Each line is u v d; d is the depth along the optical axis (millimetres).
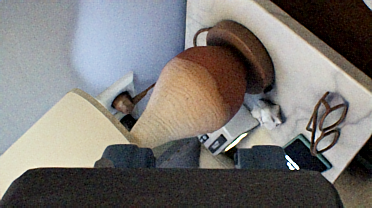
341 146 767
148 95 1063
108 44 819
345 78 657
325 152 813
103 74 871
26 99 757
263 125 919
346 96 680
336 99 701
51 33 696
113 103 938
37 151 618
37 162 608
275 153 111
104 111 627
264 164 106
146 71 981
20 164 613
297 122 821
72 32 728
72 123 628
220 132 916
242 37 748
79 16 715
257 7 705
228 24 768
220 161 1228
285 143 898
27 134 657
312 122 786
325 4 725
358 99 664
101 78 875
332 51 669
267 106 827
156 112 722
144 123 722
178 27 955
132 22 826
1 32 625
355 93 661
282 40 710
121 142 613
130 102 928
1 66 667
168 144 1121
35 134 642
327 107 669
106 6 745
